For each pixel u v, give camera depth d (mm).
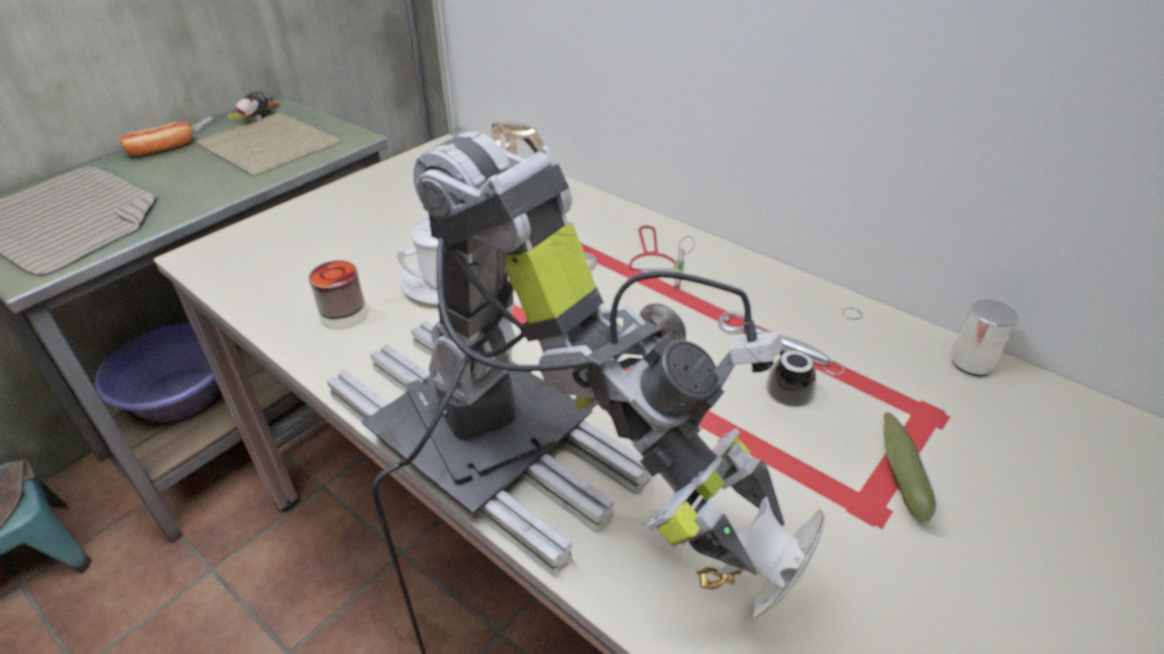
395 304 1108
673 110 1189
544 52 1321
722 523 605
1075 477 823
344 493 1696
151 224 1295
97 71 1476
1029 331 963
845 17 927
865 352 1006
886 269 1066
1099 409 910
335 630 1422
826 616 694
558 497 798
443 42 1475
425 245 1052
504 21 1351
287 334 1053
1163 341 854
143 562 1547
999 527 771
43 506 1443
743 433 887
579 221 1303
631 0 1138
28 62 1372
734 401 932
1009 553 745
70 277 1175
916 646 667
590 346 651
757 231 1194
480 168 615
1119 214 822
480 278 692
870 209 1037
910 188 981
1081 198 842
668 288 1134
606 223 1297
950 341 1023
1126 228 824
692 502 649
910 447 820
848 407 921
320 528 1616
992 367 950
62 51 1411
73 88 1453
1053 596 704
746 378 967
